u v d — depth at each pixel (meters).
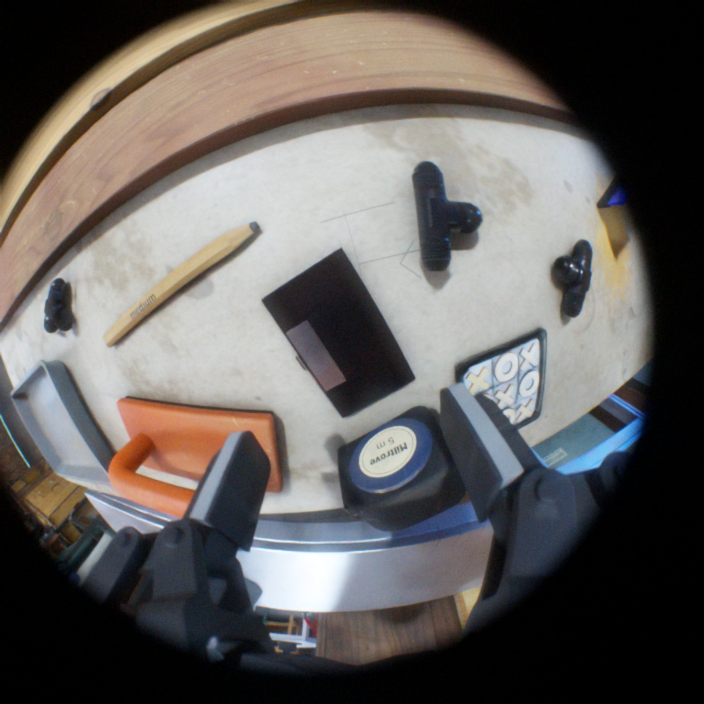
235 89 0.095
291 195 0.131
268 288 0.147
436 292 0.139
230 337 0.158
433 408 0.161
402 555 0.231
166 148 0.108
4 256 0.136
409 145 0.115
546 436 0.163
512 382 0.148
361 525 0.273
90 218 0.126
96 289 0.157
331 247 0.138
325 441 0.175
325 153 0.122
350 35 0.077
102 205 0.120
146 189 0.133
